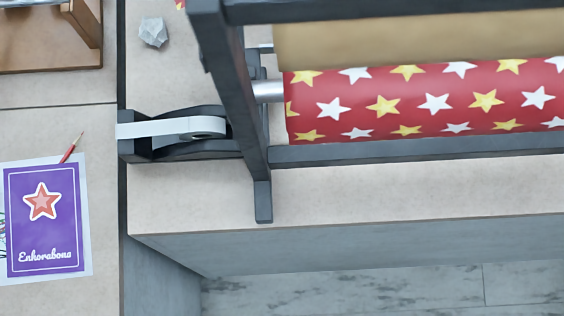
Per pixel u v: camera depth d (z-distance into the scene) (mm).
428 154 1044
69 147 1221
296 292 2008
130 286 1250
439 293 1992
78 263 1186
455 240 1411
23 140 1226
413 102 862
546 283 1985
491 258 1803
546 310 1973
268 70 1177
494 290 1987
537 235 1397
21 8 1250
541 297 1979
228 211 1142
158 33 1168
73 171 1207
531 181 1131
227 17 573
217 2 541
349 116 871
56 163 1217
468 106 864
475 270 1998
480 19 614
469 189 1132
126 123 1101
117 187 1207
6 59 1236
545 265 1993
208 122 1081
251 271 1841
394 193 1136
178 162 1158
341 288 2005
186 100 1174
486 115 871
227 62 637
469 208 1128
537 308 1975
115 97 1232
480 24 617
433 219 1129
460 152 1042
